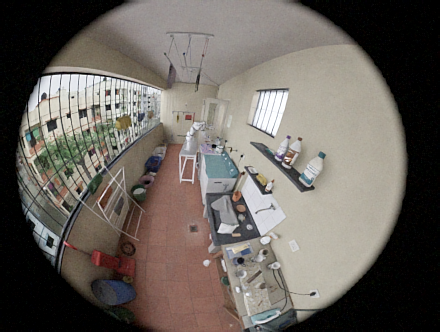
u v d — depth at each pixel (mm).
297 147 626
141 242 1182
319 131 513
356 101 186
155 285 634
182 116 4024
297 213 648
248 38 491
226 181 1733
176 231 1521
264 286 406
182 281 795
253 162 1381
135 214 1593
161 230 1473
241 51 788
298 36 218
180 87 3332
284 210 791
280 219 803
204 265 1077
